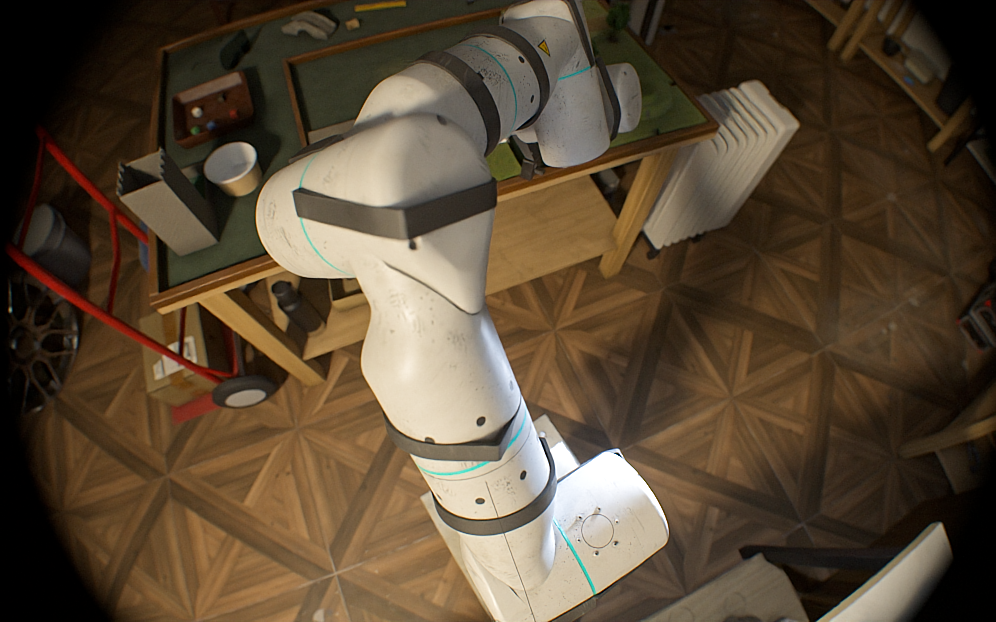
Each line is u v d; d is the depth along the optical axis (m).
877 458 1.444
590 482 0.457
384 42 1.155
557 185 1.645
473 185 0.279
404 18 1.209
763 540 1.327
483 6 1.246
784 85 2.328
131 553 1.227
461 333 0.291
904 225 1.923
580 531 0.421
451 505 0.352
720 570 1.288
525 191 0.952
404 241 0.234
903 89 2.436
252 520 1.305
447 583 1.257
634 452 1.443
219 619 1.171
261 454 1.395
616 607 1.240
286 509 1.326
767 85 2.316
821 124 2.200
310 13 1.149
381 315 0.290
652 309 1.676
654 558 1.303
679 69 2.329
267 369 1.522
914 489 1.392
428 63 0.368
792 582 1.269
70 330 1.468
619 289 1.709
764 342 1.631
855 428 1.491
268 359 1.538
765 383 1.560
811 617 1.166
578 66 0.527
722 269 1.766
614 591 1.260
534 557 0.384
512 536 0.362
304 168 0.290
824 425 1.495
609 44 1.149
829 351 1.622
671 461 1.433
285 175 0.310
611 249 1.533
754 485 1.403
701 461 1.435
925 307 1.727
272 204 0.311
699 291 1.717
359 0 1.252
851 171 2.056
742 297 1.712
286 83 1.075
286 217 0.298
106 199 1.010
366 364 0.306
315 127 1.005
